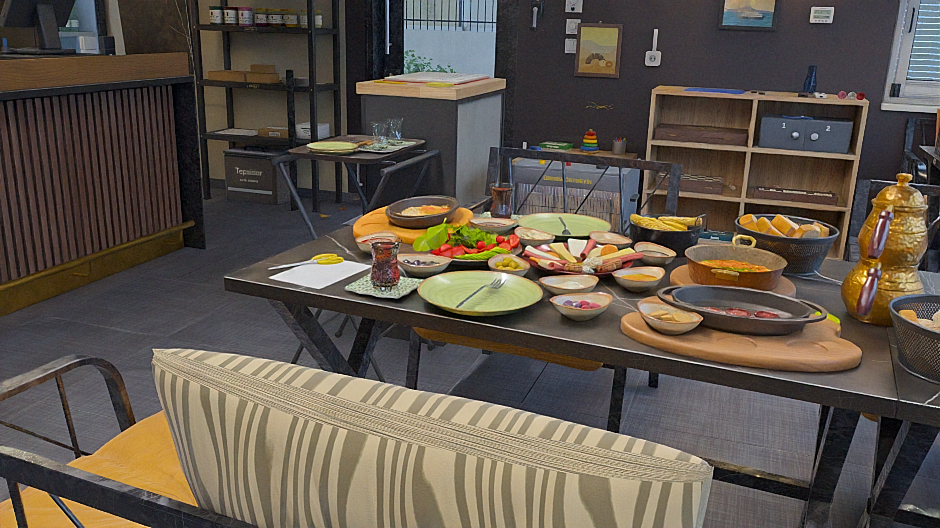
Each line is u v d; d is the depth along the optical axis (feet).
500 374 9.736
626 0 15.211
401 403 2.271
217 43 18.379
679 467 1.944
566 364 7.379
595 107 15.931
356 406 2.274
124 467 4.633
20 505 2.874
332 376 2.403
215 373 2.423
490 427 2.149
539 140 16.483
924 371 4.011
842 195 14.651
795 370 4.081
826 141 13.743
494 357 10.218
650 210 15.888
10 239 11.007
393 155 8.846
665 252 5.862
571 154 9.212
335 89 17.454
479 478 2.064
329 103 17.841
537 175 9.803
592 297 4.826
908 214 4.571
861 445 8.330
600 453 2.019
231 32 18.185
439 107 9.643
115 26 19.177
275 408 2.306
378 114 9.930
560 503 1.987
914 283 4.653
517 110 16.470
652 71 15.394
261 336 10.657
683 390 9.457
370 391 2.329
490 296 4.982
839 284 5.458
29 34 17.502
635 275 5.351
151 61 12.661
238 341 10.474
